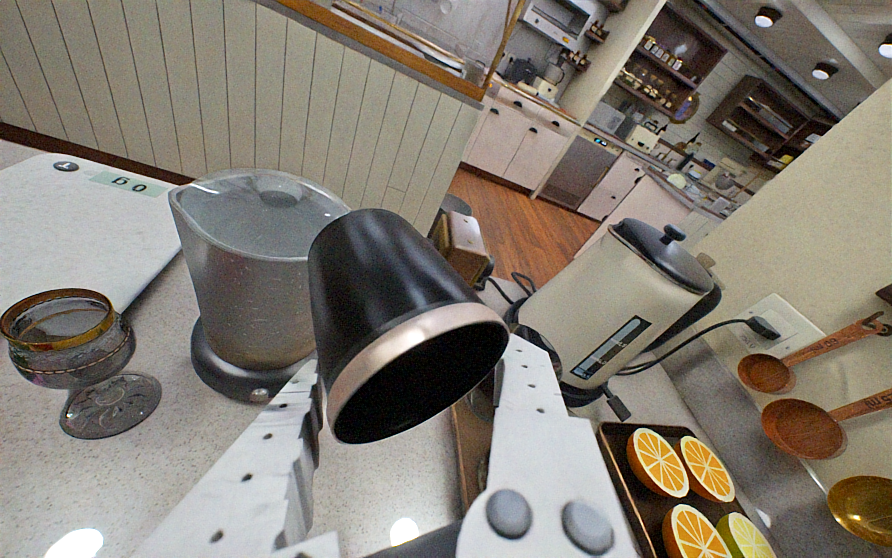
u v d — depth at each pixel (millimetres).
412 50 1604
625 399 471
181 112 1256
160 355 262
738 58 3396
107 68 1139
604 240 339
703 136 4078
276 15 1081
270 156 1406
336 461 260
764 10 2330
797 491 389
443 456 299
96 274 269
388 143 1413
